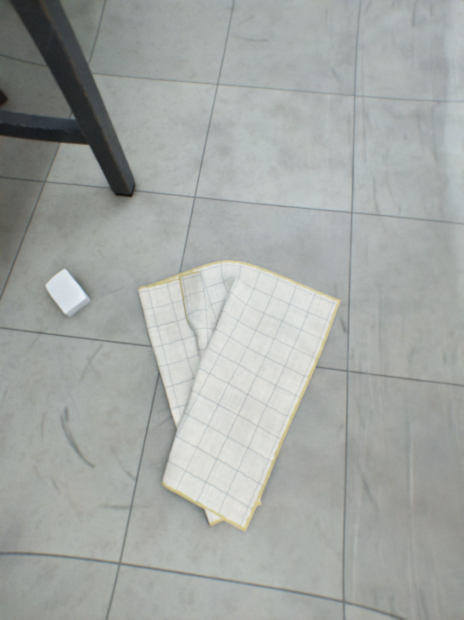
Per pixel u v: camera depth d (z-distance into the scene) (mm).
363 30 926
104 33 933
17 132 635
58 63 499
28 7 453
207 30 936
